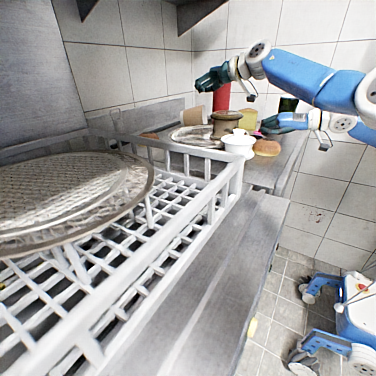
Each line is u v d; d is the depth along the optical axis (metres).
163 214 0.383
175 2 0.898
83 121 0.674
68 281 0.518
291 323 1.041
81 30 0.638
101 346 0.203
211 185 0.295
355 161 1.000
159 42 0.919
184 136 0.771
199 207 0.268
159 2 0.859
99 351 0.173
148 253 0.193
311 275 1.277
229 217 0.368
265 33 0.946
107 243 0.326
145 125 0.972
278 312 1.088
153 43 0.892
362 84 0.354
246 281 0.288
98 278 0.469
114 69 0.769
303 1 0.833
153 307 0.234
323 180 1.118
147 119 0.972
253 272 0.300
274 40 0.941
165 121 1.089
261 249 0.337
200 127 0.871
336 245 1.256
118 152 0.431
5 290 0.258
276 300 1.146
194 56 1.162
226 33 1.027
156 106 1.000
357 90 0.360
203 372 0.203
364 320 0.727
